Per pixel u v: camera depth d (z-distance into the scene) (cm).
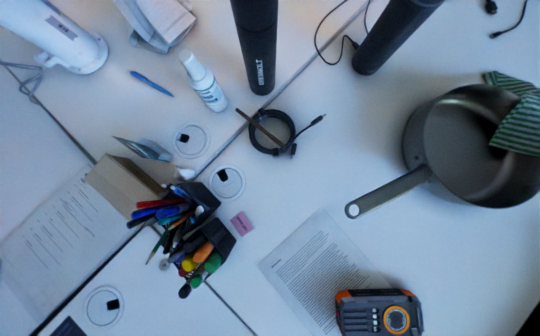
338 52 46.5
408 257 40.3
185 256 29.0
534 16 47.8
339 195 42.0
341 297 36.7
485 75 45.1
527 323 40.9
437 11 48.0
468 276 39.8
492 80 44.5
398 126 44.0
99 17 46.0
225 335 38.5
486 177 42.1
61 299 39.3
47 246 40.9
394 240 40.7
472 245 40.6
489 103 41.7
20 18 31.3
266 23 23.5
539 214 41.4
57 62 41.4
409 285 39.5
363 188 42.2
